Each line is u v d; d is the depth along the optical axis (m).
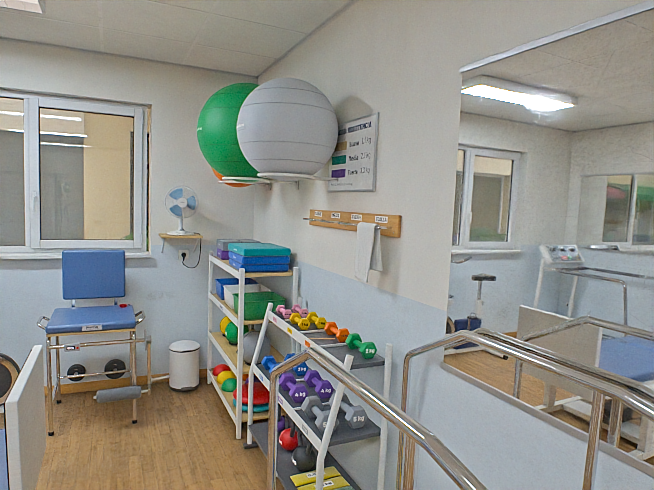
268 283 3.725
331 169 2.633
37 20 2.821
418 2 1.901
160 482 2.502
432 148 1.827
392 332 2.091
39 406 1.801
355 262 2.191
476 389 1.608
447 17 1.738
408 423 0.879
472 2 1.615
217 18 2.720
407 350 1.985
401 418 0.900
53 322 2.925
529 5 1.392
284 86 2.235
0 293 3.303
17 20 2.827
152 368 3.841
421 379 1.895
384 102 2.145
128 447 2.839
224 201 3.965
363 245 2.122
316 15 2.623
